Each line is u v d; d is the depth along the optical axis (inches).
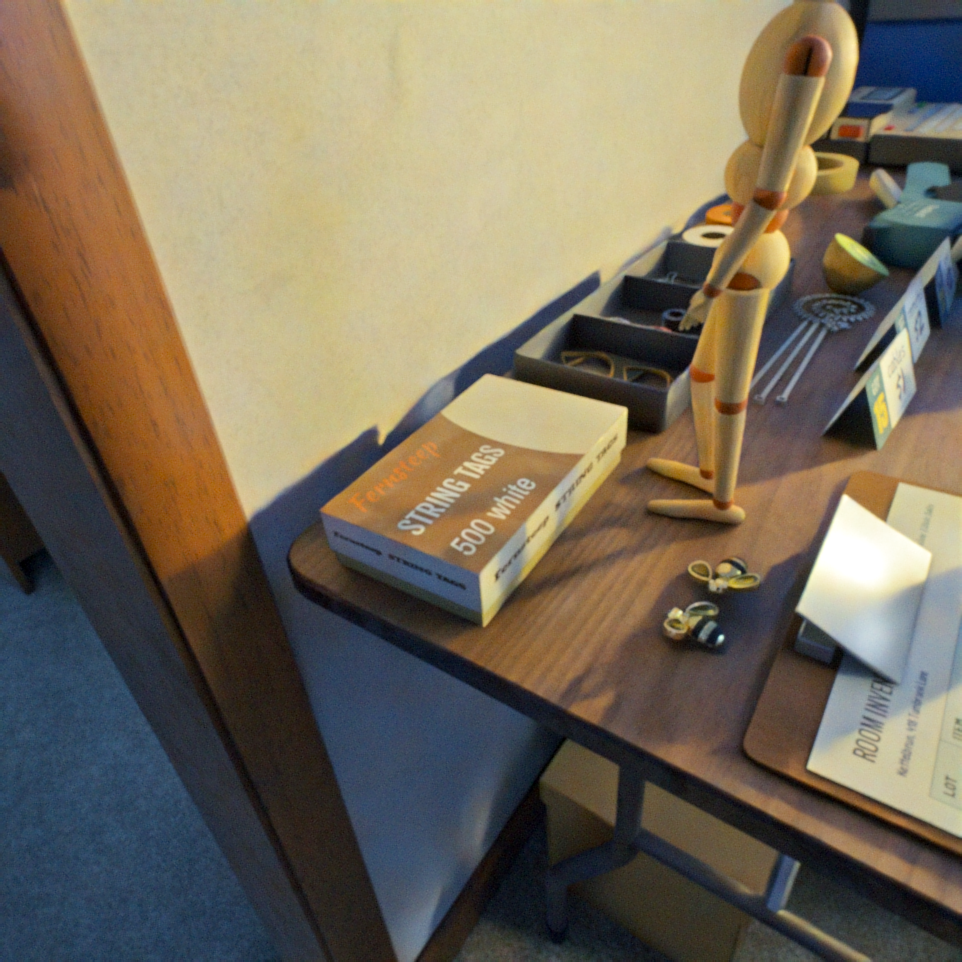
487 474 16.22
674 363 22.32
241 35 13.39
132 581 15.53
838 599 13.55
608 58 24.02
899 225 26.92
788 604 14.63
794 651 13.54
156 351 13.27
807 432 19.39
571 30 21.84
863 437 19.02
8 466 16.23
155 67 12.31
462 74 18.51
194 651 16.52
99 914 39.27
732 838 30.57
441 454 16.99
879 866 10.57
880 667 12.81
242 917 38.58
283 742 19.79
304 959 29.25
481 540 14.45
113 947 37.95
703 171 33.77
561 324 23.15
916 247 26.84
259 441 16.56
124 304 12.52
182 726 20.04
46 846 42.52
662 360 22.52
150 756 46.66
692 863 25.95
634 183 28.30
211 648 16.72
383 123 16.81
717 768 11.93
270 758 19.64
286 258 15.67
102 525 14.66
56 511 15.98
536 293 24.69
